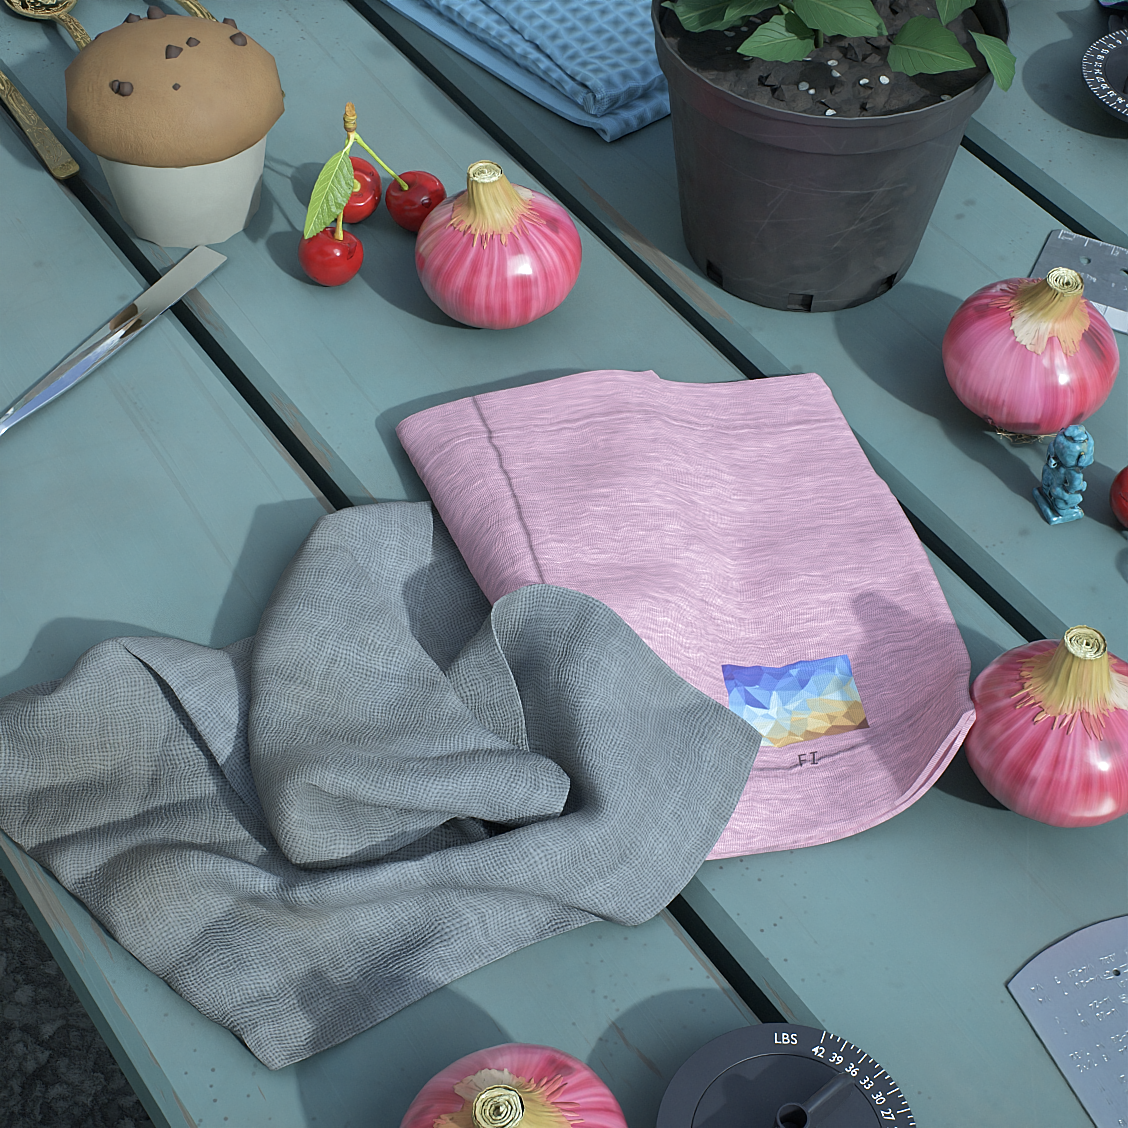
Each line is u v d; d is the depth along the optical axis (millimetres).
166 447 683
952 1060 542
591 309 732
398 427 678
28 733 588
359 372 709
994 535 665
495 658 589
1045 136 804
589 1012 549
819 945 564
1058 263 752
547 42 810
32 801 585
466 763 565
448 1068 498
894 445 691
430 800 557
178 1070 535
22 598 639
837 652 625
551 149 792
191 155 708
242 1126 525
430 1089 493
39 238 752
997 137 803
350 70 823
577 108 801
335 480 681
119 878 554
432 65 835
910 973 559
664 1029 546
